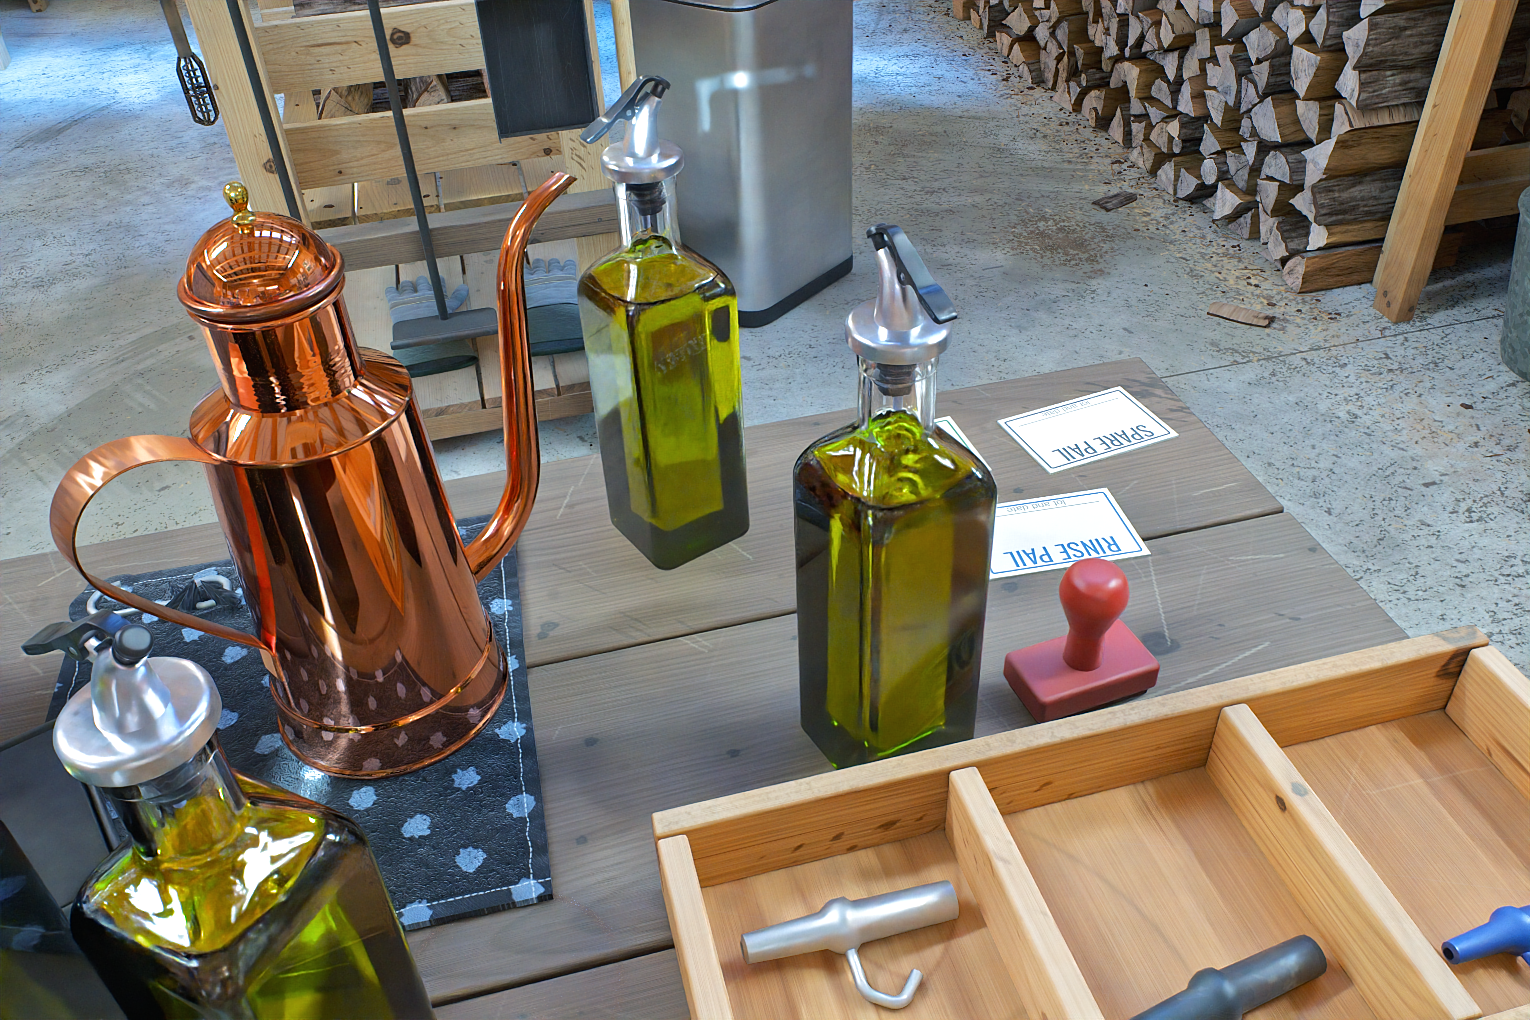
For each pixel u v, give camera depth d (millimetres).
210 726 305
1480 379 2070
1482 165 2152
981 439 758
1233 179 2475
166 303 2469
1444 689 554
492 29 1519
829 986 469
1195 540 676
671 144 569
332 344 468
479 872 520
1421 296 2291
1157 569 659
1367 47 2037
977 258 2478
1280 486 1868
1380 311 2248
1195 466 728
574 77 1569
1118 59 2877
